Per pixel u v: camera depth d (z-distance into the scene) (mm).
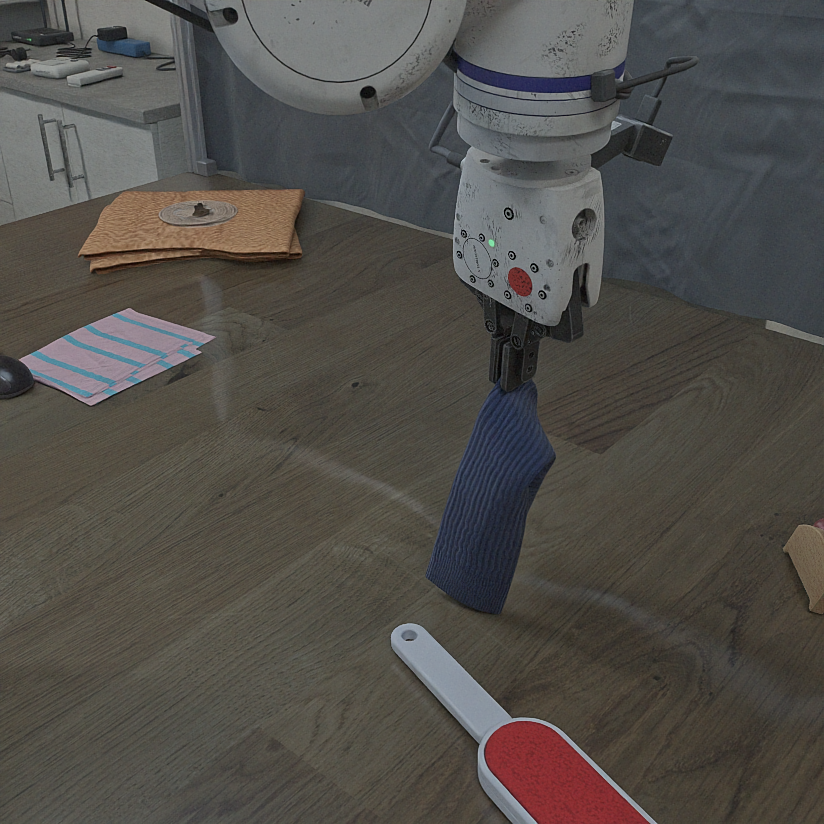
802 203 1229
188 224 1573
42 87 2394
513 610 824
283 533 920
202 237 1536
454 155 659
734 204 1280
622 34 533
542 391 1155
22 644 793
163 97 2261
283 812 652
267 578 863
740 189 1268
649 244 1405
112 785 672
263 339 1284
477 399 1140
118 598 841
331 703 736
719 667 764
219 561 884
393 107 1602
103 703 737
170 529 926
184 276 1477
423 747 699
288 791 667
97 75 2407
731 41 1194
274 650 785
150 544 907
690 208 1323
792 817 644
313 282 1451
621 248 1430
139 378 1188
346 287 1434
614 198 1397
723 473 1001
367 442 1059
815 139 1187
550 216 586
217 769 683
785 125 1200
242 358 1237
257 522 935
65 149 2390
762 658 772
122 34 2749
